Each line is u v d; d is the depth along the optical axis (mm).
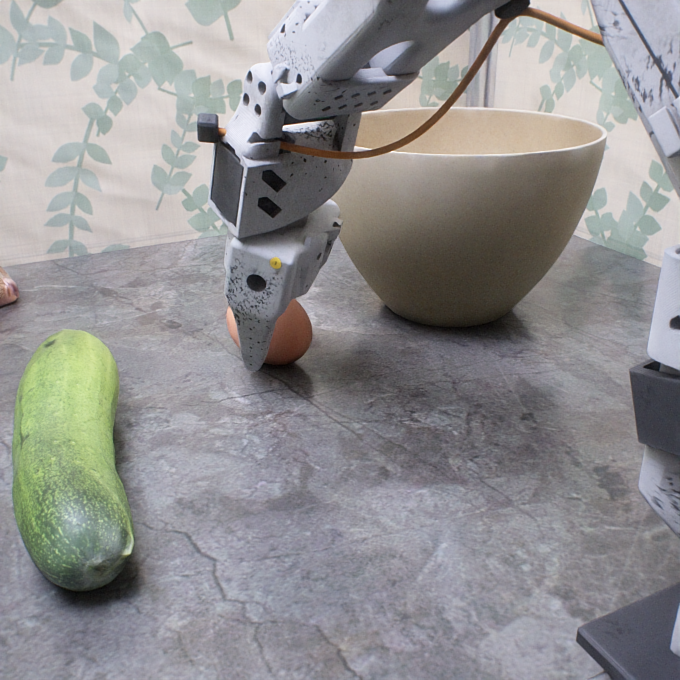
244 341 401
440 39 281
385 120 551
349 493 331
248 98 328
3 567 291
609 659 203
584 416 388
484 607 269
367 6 250
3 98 568
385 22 250
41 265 614
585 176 430
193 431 379
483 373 432
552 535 304
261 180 332
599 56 605
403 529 308
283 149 333
